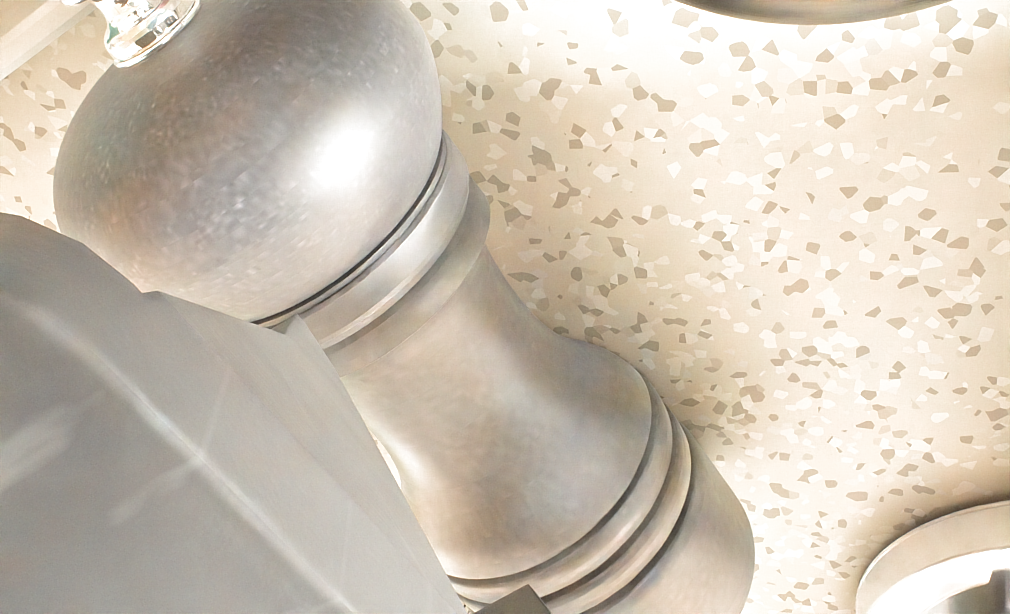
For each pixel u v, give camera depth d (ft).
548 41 0.534
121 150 0.425
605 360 0.600
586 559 0.560
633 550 0.571
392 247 0.465
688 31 0.517
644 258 0.615
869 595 0.740
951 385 0.638
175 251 0.424
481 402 0.532
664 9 0.512
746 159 0.559
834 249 0.587
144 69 0.442
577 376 0.572
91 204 0.433
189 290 0.438
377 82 0.432
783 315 0.625
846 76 0.518
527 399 0.545
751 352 0.649
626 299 0.638
